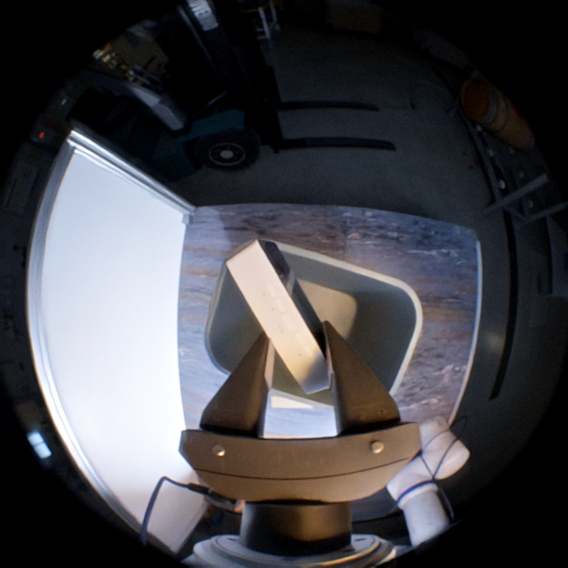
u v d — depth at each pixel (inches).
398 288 12.49
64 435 5.89
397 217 26.35
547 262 37.59
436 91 52.58
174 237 28.88
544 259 38.64
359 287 18.38
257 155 57.28
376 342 17.54
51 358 8.39
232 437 3.16
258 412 4.12
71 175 9.34
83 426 9.60
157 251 25.29
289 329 6.28
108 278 16.93
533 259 41.91
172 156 49.54
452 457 12.70
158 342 25.97
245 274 6.41
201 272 30.49
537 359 36.31
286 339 6.40
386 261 26.43
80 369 11.87
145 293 23.40
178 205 26.48
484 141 48.00
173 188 69.78
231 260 6.50
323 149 61.25
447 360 23.85
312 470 2.44
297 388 13.96
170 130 39.10
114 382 16.46
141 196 20.31
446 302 24.51
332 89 61.83
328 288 27.19
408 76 55.47
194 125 42.56
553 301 34.46
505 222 47.25
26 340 41.94
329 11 38.64
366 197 58.48
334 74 62.08
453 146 52.42
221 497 2.28
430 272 25.21
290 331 6.28
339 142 58.81
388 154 57.57
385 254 26.49
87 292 13.97
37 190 42.89
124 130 35.92
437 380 23.92
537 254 40.80
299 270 20.28
